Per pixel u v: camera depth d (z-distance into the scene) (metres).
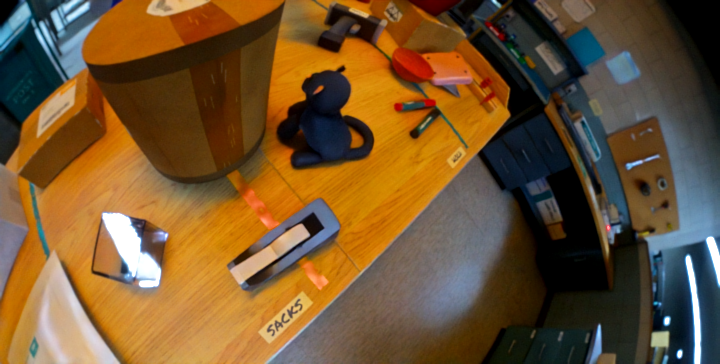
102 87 0.096
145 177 0.276
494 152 1.690
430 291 1.458
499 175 1.798
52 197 0.190
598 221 1.174
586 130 1.093
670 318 1.827
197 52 0.110
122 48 0.076
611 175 1.206
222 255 0.310
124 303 0.243
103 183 0.243
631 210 1.131
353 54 0.454
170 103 0.143
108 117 0.246
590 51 0.644
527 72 1.075
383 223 0.405
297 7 0.429
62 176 0.201
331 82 0.243
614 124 0.913
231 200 0.324
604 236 1.235
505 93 0.647
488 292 1.665
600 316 1.259
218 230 0.312
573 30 0.666
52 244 0.188
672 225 0.675
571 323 1.526
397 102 0.469
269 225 0.339
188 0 0.098
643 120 0.605
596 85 0.851
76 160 0.216
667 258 1.817
